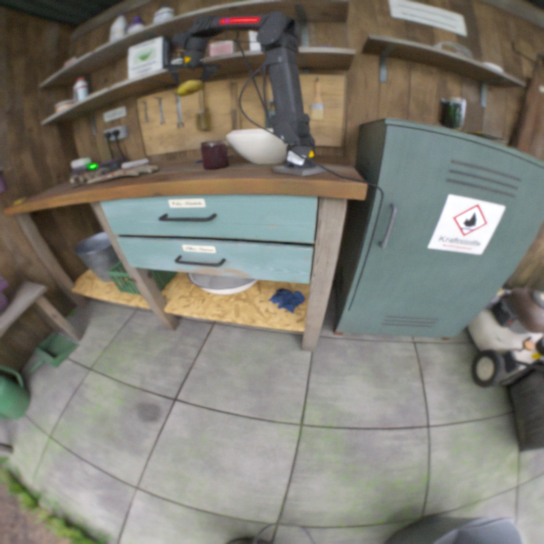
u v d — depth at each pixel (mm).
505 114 513
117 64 586
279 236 551
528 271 1038
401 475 456
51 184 888
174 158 991
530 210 438
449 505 258
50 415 566
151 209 551
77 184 711
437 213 537
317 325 819
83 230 1206
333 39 490
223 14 341
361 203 726
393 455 538
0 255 662
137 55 486
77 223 1148
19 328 773
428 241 603
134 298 1031
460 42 313
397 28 369
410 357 907
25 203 600
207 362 926
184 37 300
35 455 337
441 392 733
